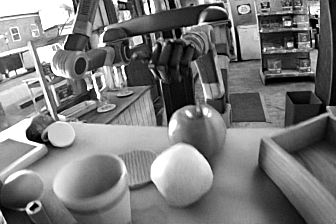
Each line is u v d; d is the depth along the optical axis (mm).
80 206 165
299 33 2133
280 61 2434
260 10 2499
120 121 1488
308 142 225
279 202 178
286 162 178
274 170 204
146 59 366
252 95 2439
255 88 2635
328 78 966
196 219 205
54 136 466
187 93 960
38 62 1311
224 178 253
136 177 303
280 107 1928
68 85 2330
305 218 134
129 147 407
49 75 2042
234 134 345
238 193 219
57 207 280
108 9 2210
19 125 719
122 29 831
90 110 1613
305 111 1124
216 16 631
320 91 1132
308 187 136
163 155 239
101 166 237
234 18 4487
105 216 175
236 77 3315
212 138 265
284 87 2366
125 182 189
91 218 173
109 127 524
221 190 235
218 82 540
